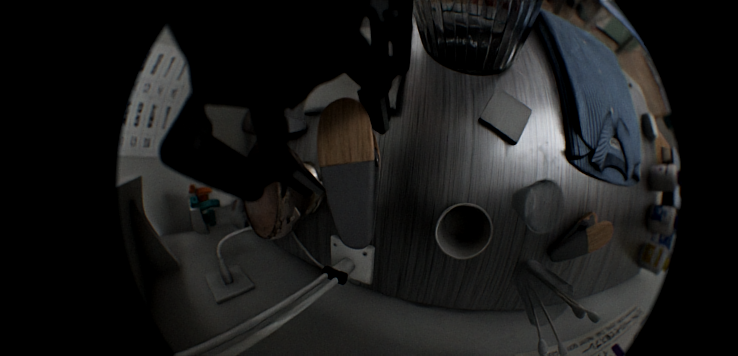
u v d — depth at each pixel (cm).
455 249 16.5
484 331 14.9
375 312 19.7
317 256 27.2
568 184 15.1
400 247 22.5
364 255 22.6
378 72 7.7
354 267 23.1
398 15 5.4
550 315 13.1
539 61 15.1
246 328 5.9
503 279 18.0
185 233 15.5
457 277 20.1
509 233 18.1
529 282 15.7
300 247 28.7
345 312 18.5
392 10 5.0
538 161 16.7
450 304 20.2
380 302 22.2
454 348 12.7
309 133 27.4
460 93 19.7
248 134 37.5
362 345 13.0
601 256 11.2
